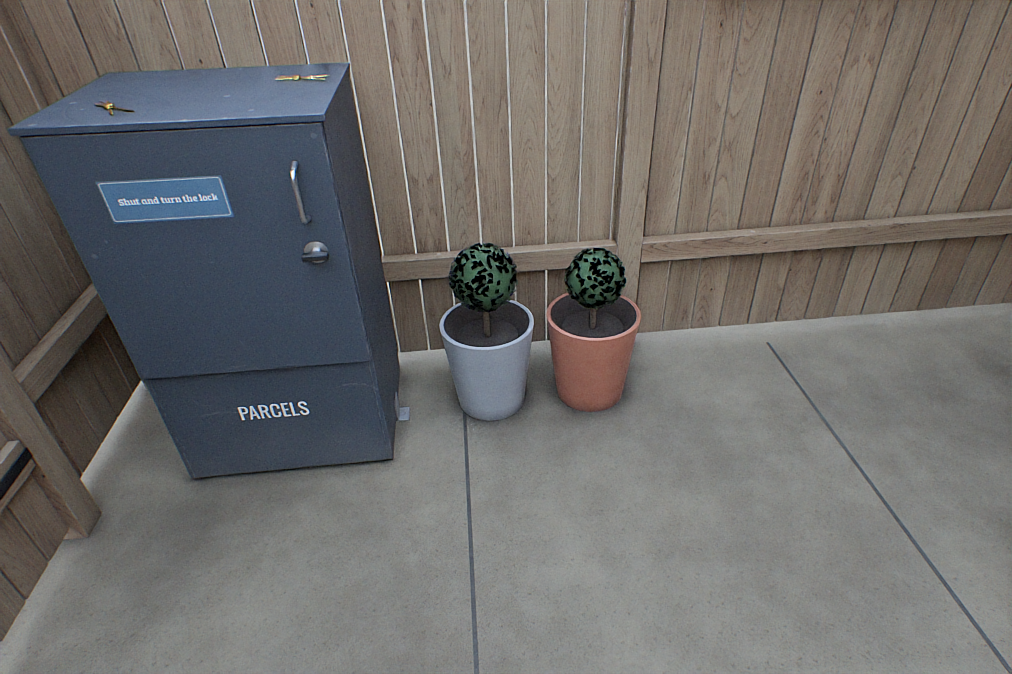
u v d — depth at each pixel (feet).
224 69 5.087
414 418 6.488
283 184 4.276
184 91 4.553
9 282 5.128
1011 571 4.897
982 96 6.103
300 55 5.331
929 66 5.888
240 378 5.239
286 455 5.787
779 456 5.906
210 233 4.431
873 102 6.030
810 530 5.236
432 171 6.007
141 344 4.901
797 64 5.758
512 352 5.883
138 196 4.235
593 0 5.296
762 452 5.953
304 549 5.242
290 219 4.424
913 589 4.792
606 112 5.839
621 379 6.342
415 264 6.402
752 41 5.606
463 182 6.098
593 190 6.271
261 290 4.725
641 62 5.484
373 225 5.912
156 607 4.873
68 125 3.941
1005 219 6.754
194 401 5.332
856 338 7.356
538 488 5.682
